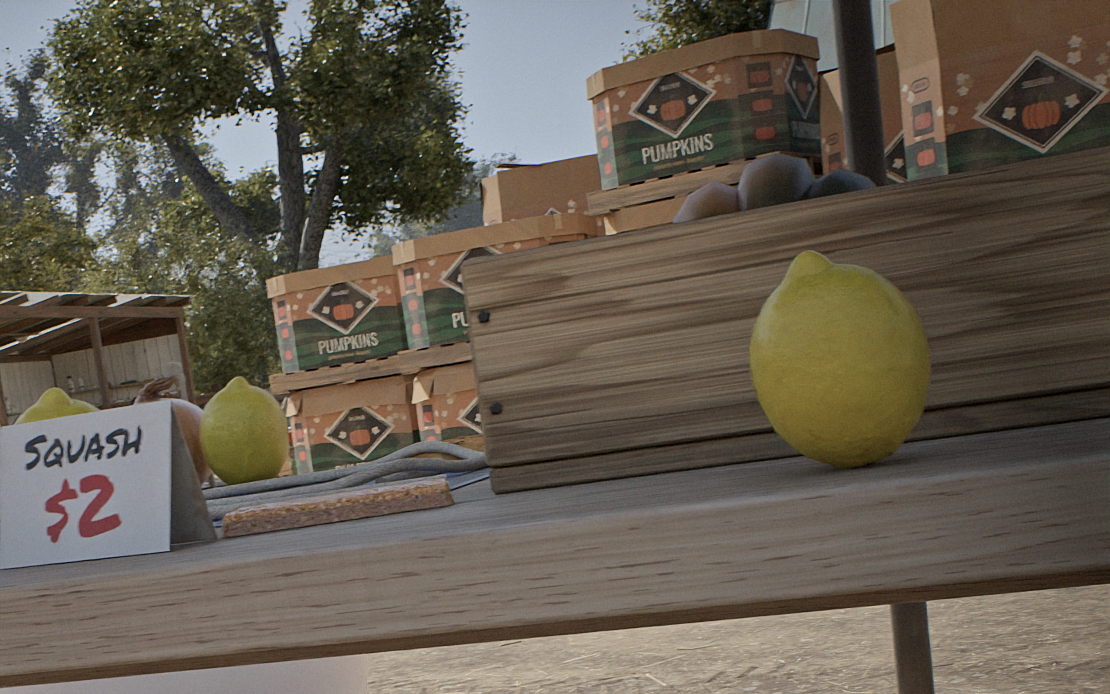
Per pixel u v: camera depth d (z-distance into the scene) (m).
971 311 0.662
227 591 0.619
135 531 0.702
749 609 1.074
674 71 9.981
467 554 0.586
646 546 0.565
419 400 11.325
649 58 10.050
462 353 11.090
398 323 12.081
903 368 0.570
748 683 3.879
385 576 0.598
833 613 4.670
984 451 0.587
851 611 4.658
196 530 0.726
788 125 9.908
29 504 0.733
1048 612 4.202
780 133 9.898
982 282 0.659
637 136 10.213
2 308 20.125
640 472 0.721
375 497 0.721
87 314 22.078
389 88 47.483
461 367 11.137
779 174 0.746
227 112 49.388
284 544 0.643
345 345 12.245
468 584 0.588
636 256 0.700
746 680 3.920
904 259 0.666
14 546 0.735
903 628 2.907
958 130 7.648
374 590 0.600
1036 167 0.644
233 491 1.099
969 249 0.658
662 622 1.095
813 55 10.205
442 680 4.539
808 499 0.545
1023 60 7.476
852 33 2.745
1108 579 1.001
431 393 11.257
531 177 13.122
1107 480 0.514
